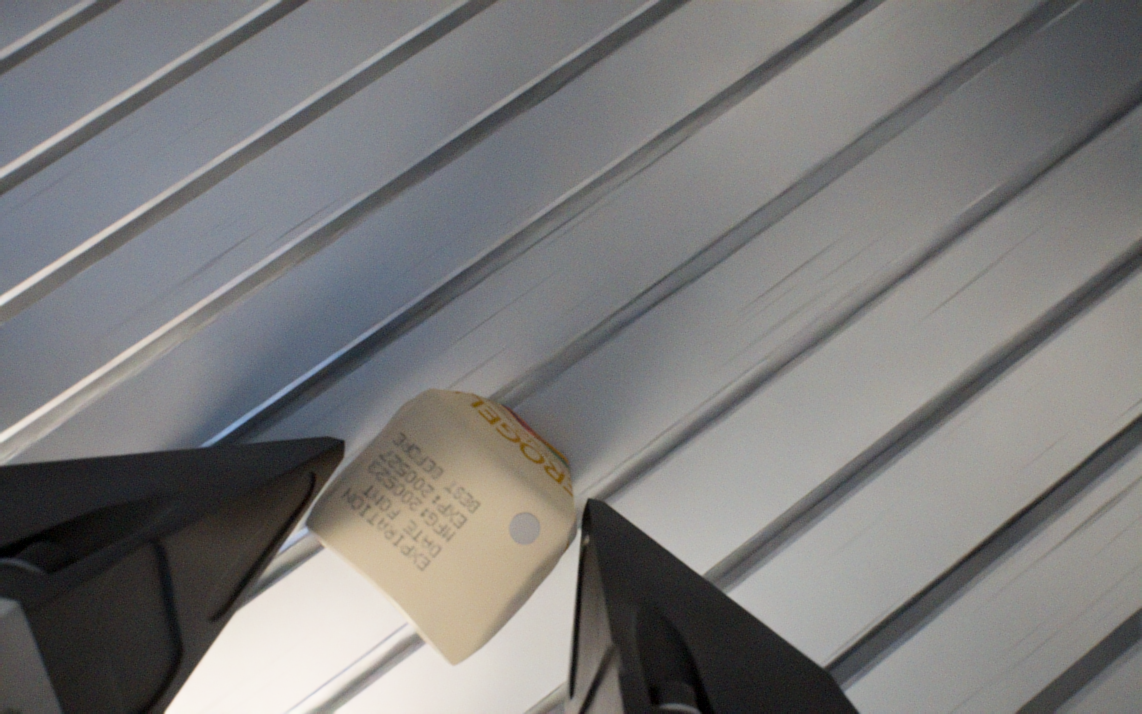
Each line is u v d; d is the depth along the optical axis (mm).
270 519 85
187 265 201
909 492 184
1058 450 185
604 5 213
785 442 187
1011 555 180
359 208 208
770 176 202
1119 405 187
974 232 197
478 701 177
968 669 175
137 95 215
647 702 52
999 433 186
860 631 178
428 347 194
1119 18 209
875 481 185
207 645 74
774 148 203
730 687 57
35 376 195
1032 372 189
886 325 192
